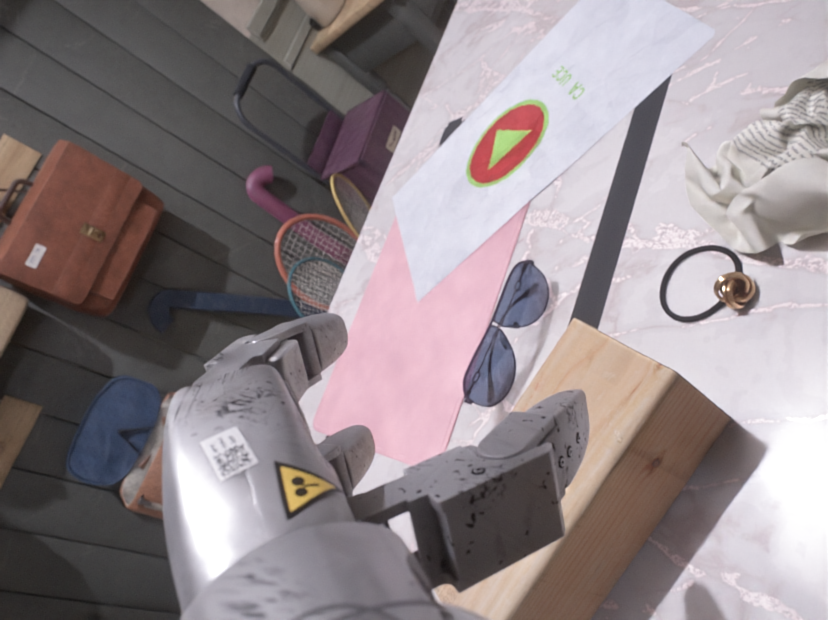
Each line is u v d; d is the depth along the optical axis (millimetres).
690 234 452
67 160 1229
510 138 702
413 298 707
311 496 118
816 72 392
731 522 344
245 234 1625
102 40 1403
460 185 738
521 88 733
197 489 120
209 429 134
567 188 585
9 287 1279
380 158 1521
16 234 1171
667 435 337
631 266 482
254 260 1641
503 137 715
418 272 722
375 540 101
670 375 319
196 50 1546
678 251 454
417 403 612
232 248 1601
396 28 1611
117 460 1325
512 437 156
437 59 980
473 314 607
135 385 1338
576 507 326
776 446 343
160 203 1392
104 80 1404
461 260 663
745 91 473
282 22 1726
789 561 314
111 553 1400
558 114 650
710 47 523
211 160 1567
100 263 1278
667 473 353
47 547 1317
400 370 661
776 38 473
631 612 363
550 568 331
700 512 359
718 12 535
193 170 1536
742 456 355
